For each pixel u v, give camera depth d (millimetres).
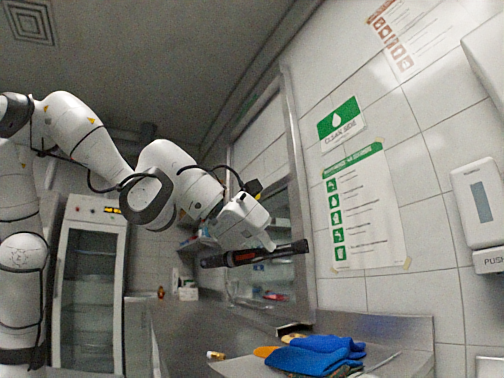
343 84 845
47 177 1796
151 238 2457
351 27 809
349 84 814
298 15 1223
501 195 296
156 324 899
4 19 936
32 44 1214
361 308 645
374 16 691
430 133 518
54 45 1302
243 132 1759
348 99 812
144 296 1849
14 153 346
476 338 334
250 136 1624
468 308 370
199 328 884
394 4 603
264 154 1393
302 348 511
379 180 664
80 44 1377
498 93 280
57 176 2047
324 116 933
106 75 1762
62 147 355
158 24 1379
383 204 641
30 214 375
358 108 764
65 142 346
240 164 1718
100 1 1093
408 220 560
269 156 1333
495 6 317
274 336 763
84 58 1519
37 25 1089
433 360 394
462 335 364
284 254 403
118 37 1413
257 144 1501
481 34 292
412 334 464
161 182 368
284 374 432
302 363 408
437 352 403
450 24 434
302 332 789
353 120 783
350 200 764
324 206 880
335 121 870
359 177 739
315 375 369
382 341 536
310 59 1068
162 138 2903
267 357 494
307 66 1087
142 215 353
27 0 890
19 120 305
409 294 515
